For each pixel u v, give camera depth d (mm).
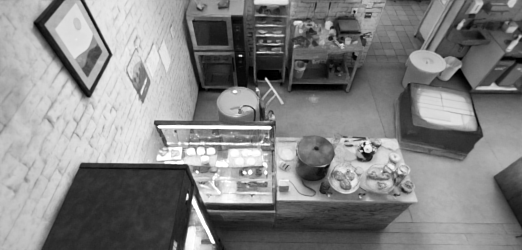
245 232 3352
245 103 3380
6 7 1204
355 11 4225
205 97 4687
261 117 3731
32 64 1345
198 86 4746
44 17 1375
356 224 3216
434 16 5049
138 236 1411
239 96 3450
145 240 1399
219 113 3400
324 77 4654
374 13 4291
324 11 4274
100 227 1438
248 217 3083
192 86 4379
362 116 4437
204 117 4425
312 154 2545
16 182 1263
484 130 4270
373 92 4756
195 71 4554
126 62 2264
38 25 1349
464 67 4841
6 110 1210
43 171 1422
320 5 4199
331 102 4618
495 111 4500
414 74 4474
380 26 5928
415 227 3388
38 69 1374
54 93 1483
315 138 2662
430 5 5149
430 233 3345
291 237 3317
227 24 3703
